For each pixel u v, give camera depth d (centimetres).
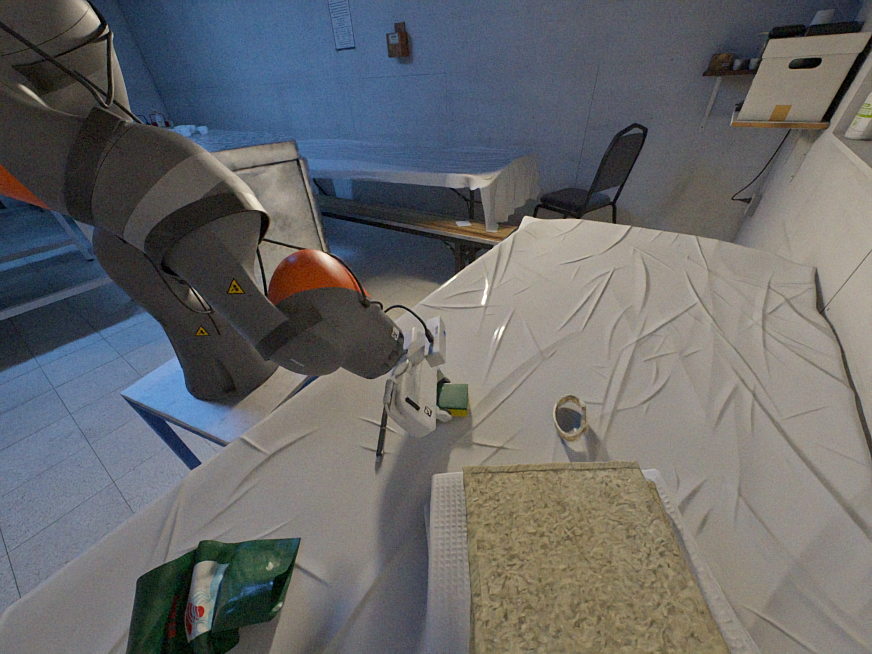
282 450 53.7
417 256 284.0
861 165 87.9
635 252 104.8
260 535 44.0
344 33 311.3
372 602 37.9
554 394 60.8
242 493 48.5
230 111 474.0
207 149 164.9
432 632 32.9
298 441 55.0
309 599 38.4
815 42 119.4
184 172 33.8
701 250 102.9
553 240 115.0
